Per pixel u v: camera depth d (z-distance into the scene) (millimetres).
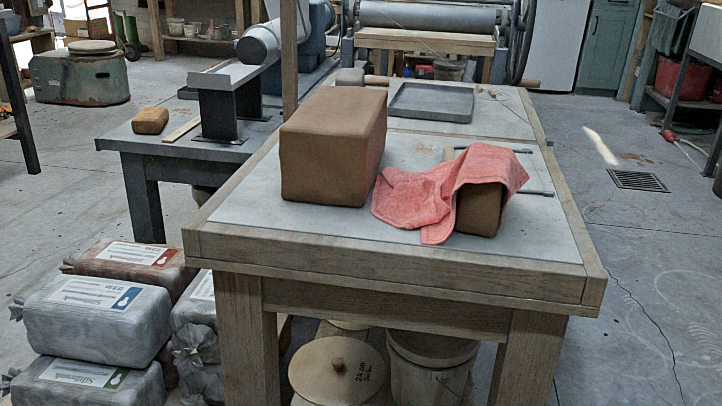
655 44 3890
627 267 2191
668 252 2313
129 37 5329
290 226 865
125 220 2375
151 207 1661
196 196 1789
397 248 821
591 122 3985
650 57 4149
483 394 1544
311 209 922
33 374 1194
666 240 2408
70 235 2242
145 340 1187
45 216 2378
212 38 5239
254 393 1027
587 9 4336
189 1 5390
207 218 883
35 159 2747
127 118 3640
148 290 1247
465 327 893
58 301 1197
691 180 3052
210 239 852
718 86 3718
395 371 1194
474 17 1803
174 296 1331
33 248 2141
